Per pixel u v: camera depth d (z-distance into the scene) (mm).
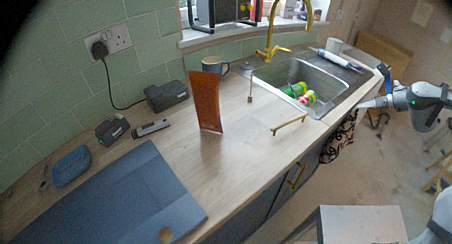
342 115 624
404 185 1509
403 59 1349
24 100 307
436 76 1448
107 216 348
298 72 964
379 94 1813
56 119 426
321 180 1517
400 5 1302
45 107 375
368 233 523
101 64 446
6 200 332
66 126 469
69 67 371
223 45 741
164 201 381
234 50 802
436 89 314
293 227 1271
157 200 381
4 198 334
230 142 513
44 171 400
